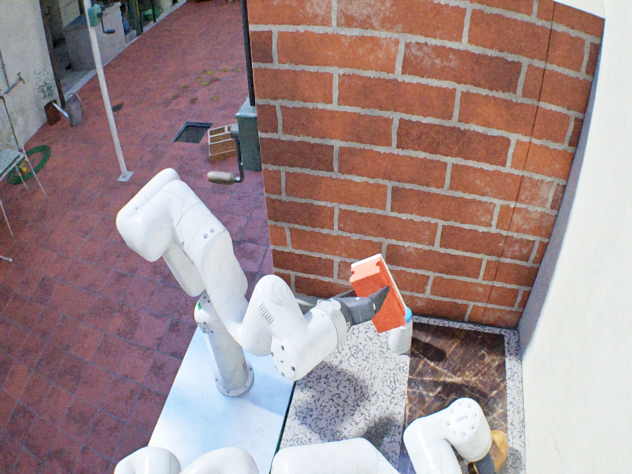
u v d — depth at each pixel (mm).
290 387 1209
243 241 2652
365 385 1030
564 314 795
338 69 842
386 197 995
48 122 3945
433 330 1129
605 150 648
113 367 2022
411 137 892
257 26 822
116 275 2465
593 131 706
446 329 1129
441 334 1119
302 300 1254
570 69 704
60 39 6475
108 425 1793
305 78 870
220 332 1022
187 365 1253
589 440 568
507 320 1131
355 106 882
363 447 624
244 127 991
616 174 599
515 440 896
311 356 688
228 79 4272
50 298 2325
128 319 2240
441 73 793
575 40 667
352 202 1027
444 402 983
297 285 1240
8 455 1574
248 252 2586
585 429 594
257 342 728
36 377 1927
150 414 1857
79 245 2653
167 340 2154
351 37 796
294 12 790
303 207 1070
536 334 963
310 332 702
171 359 2075
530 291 1051
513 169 869
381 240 1073
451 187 937
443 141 878
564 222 854
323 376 1050
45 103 3998
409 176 948
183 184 779
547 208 898
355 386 1029
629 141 549
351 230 1077
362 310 778
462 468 864
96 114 4000
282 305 695
